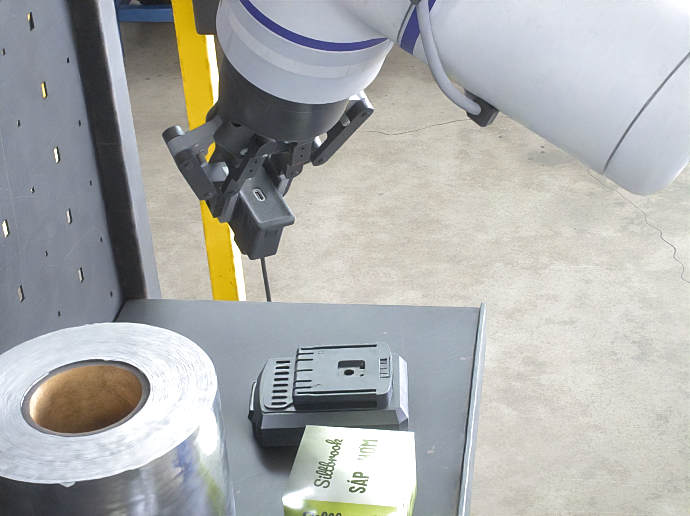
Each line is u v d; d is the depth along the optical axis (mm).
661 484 2252
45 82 936
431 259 2901
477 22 600
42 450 717
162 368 773
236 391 996
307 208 3125
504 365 2562
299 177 3256
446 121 3464
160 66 3886
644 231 2943
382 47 693
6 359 791
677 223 2962
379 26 635
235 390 997
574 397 2465
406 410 932
